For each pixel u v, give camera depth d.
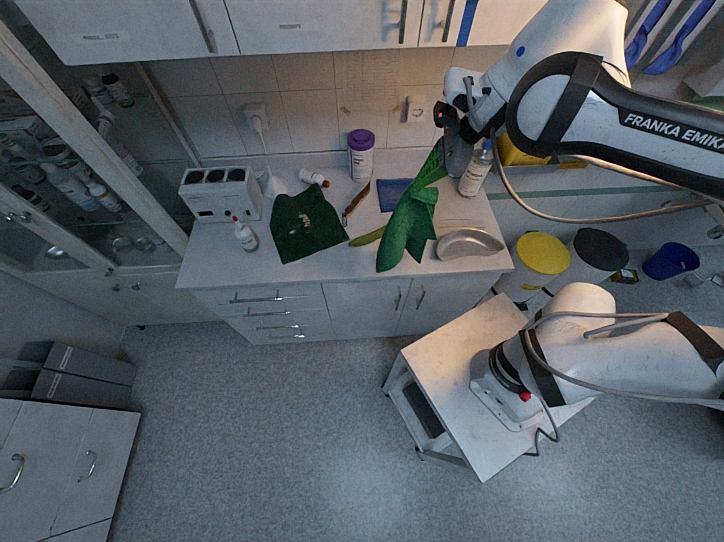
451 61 0.941
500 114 0.406
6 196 0.800
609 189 1.515
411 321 1.484
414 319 1.460
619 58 0.318
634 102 0.256
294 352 1.759
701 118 0.236
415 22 0.591
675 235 1.951
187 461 1.480
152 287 1.313
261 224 1.109
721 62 0.909
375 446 1.505
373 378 1.677
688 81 1.005
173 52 0.610
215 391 1.651
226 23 0.573
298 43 0.611
